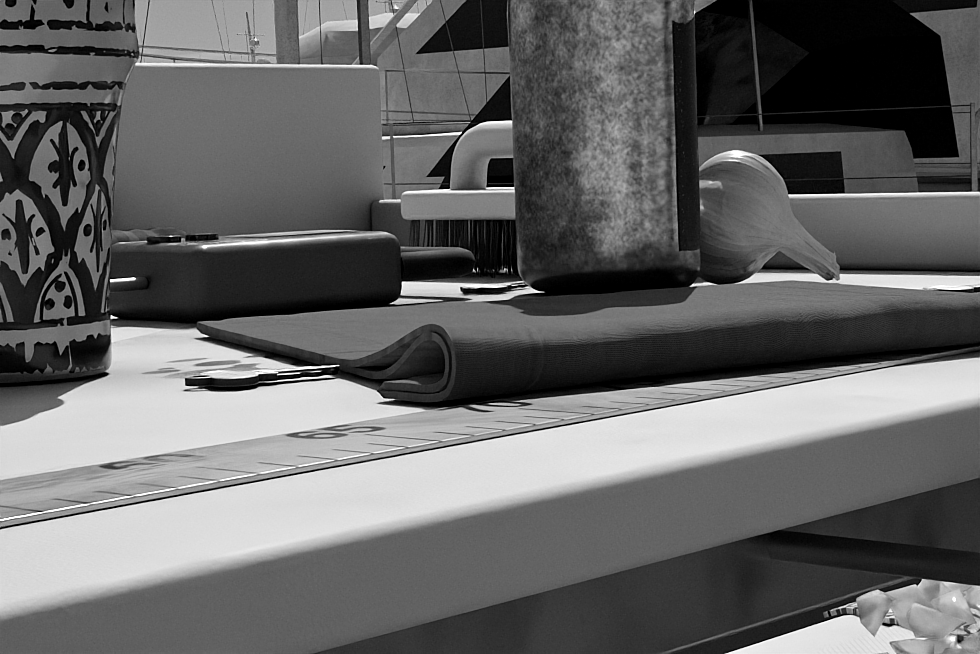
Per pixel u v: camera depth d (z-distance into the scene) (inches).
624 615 19.92
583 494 16.04
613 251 34.33
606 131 34.18
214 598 13.42
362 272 34.11
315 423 19.95
